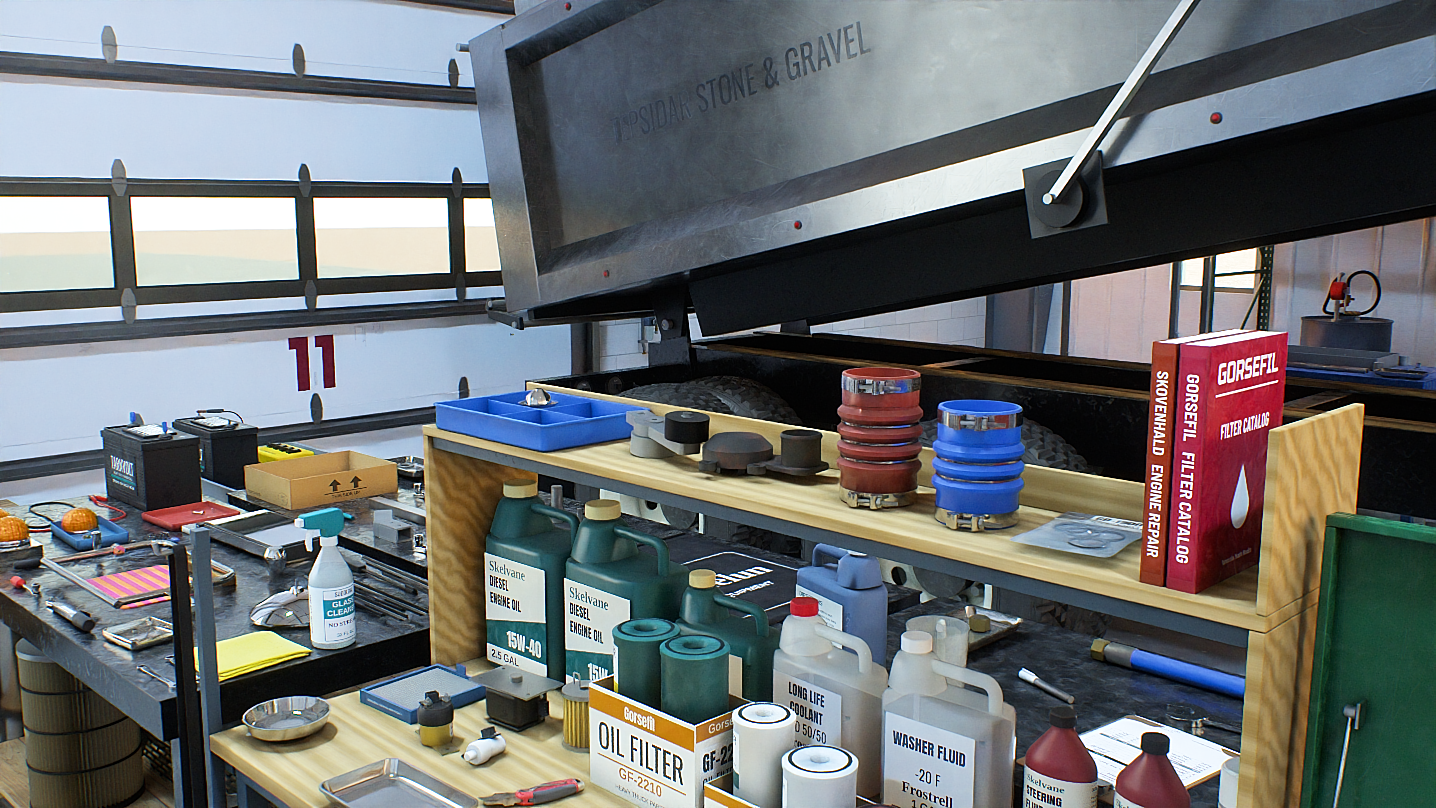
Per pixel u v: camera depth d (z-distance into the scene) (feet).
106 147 19.411
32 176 18.725
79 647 8.496
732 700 6.481
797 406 18.743
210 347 20.901
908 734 6.104
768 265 18.622
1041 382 15.822
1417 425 12.810
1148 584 4.737
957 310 36.476
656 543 7.383
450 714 7.167
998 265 15.997
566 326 26.160
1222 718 7.226
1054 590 4.983
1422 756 4.376
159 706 7.596
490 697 7.429
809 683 6.540
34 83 18.603
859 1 14.348
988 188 13.048
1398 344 30.461
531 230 18.630
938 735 5.987
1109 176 13.829
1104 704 7.527
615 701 6.495
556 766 6.912
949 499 5.571
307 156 21.739
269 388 21.714
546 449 7.215
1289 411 13.695
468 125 23.955
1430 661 4.335
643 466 6.851
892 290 17.232
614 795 6.575
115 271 19.726
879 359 21.084
